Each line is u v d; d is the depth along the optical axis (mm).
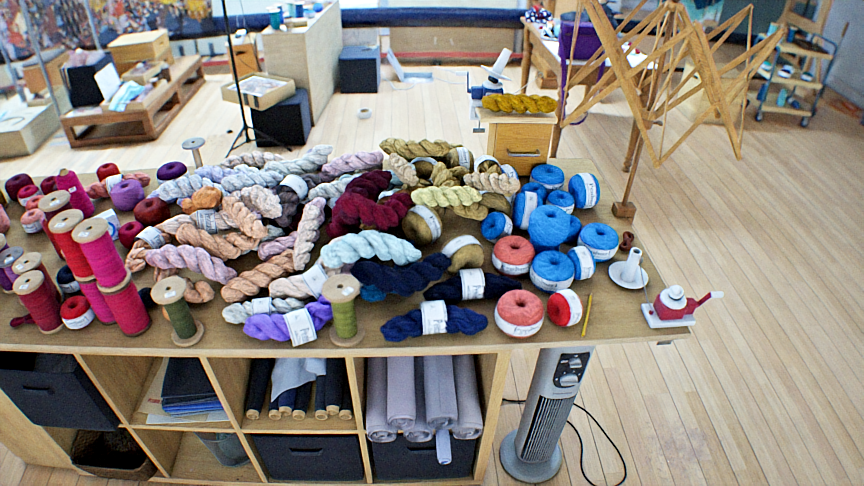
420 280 1132
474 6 4596
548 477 1652
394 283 1118
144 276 1268
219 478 1573
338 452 1456
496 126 1557
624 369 2030
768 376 1972
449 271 1244
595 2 1253
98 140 3584
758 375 1979
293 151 3456
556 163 1750
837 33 4969
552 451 1620
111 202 1546
